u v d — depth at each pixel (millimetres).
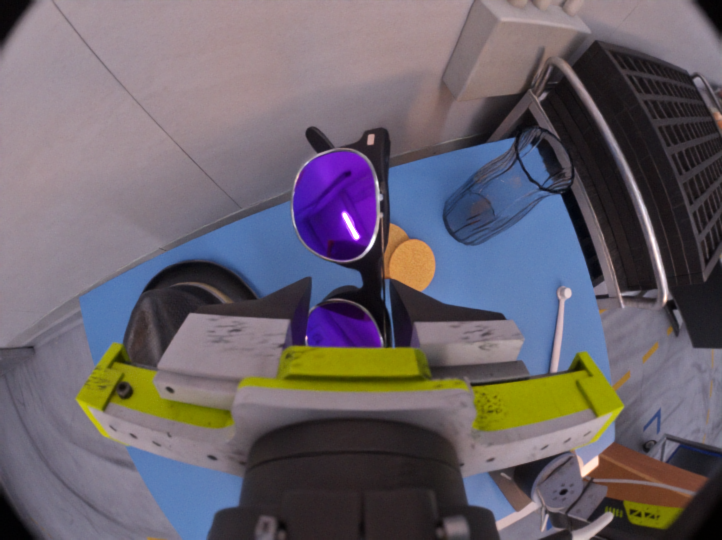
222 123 535
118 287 393
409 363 69
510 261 429
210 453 69
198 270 401
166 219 796
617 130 431
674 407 1298
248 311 107
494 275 425
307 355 70
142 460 359
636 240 487
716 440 1270
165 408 73
